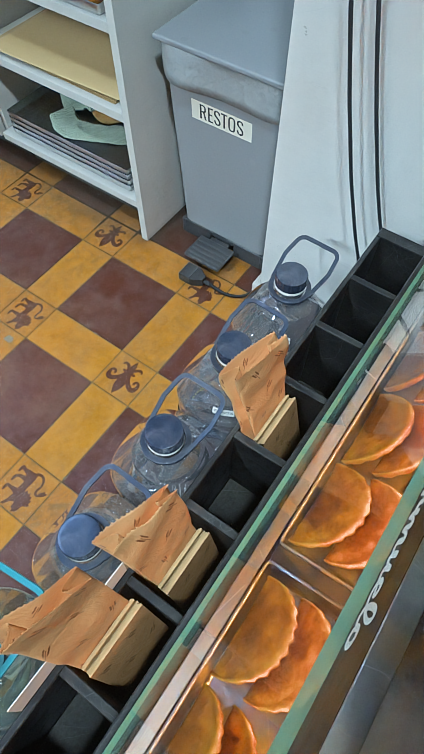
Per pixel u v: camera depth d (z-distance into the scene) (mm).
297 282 793
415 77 635
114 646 479
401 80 647
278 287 809
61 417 1063
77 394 1090
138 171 1131
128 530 456
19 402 1079
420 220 778
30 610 383
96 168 1240
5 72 1262
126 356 1137
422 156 703
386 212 804
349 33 613
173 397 1087
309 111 755
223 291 1220
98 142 1246
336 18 639
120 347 1149
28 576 908
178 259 1280
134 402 1081
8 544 935
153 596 504
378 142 709
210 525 544
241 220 1171
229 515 690
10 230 1327
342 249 915
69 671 472
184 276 1225
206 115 994
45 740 566
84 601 420
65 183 1414
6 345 1150
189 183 1182
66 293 1225
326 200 856
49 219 1347
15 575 545
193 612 456
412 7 583
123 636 487
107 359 1133
